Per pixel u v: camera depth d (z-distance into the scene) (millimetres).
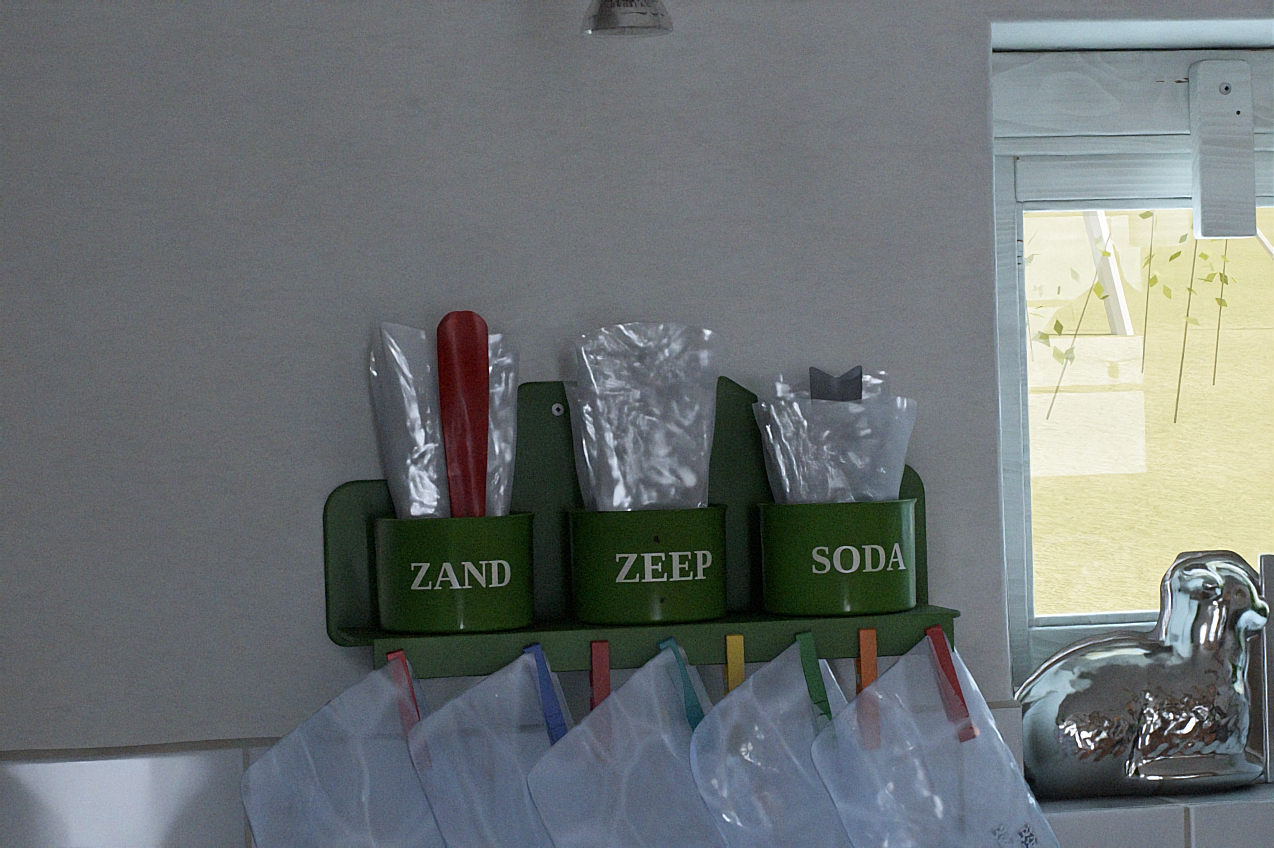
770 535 2033
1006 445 2347
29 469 2018
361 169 2058
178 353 2036
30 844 2009
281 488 2049
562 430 2074
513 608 1976
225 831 2032
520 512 2034
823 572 2008
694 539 1991
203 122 2039
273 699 2047
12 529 2016
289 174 2049
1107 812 2144
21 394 2017
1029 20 2145
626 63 2091
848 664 2120
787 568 2020
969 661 2136
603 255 2088
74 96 2023
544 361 2081
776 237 2110
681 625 1981
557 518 2073
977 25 2135
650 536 1983
